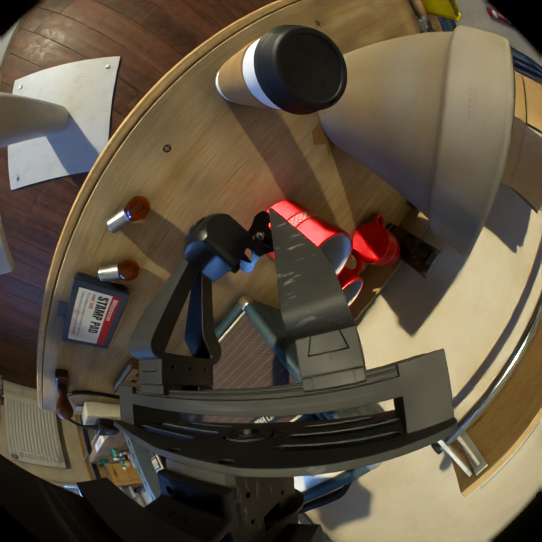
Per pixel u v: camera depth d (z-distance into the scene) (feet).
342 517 1.054
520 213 1.003
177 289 0.354
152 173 0.562
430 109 0.276
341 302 0.187
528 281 0.881
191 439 0.225
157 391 0.272
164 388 0.272
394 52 0.284
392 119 0.391
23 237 2.026
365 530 0.837
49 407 0.746
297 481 0.611
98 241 0.574
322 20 0.412
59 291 0.559
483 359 1.029
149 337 0.286
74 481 2.100
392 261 1.360
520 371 0.678
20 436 1.689
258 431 0.262
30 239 2.137
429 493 0.758
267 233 0.433
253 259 0.483
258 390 0.224
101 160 0.447
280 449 0.189
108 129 2.098
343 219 1.209
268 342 0.893
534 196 0.516
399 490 0.949
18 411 2.169
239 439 0.223
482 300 1.179
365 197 1.204
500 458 0.293
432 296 1.483
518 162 0.516
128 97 1.986
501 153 0.173
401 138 0.400
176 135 0.530
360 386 0.174
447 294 1.403
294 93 0.301
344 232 0.722
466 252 0.415
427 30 0.446
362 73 0.402
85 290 0.576
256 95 0.357
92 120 1.867
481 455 0.461
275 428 0.282
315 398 0.187
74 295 0.558
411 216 1.673
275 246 0.294
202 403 0.237
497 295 1.090
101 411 0.943
